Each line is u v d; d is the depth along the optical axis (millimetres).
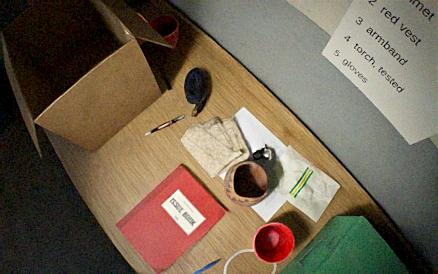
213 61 818
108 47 837
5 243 1328
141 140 733
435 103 290
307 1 385
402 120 374
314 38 437
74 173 699
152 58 823
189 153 722
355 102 461
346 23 346
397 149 433
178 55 826
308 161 714
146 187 691
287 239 590
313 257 536
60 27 691
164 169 707
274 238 642
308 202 674
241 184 693
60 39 728
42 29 640
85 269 1318
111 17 544
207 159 682
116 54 487
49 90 681
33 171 1506
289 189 688
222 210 654
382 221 603
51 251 1340
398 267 459
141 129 744
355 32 344
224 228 658
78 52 833
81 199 1458
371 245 480
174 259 612
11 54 506
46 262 1313
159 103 770
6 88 1723
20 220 1391
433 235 461
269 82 702
